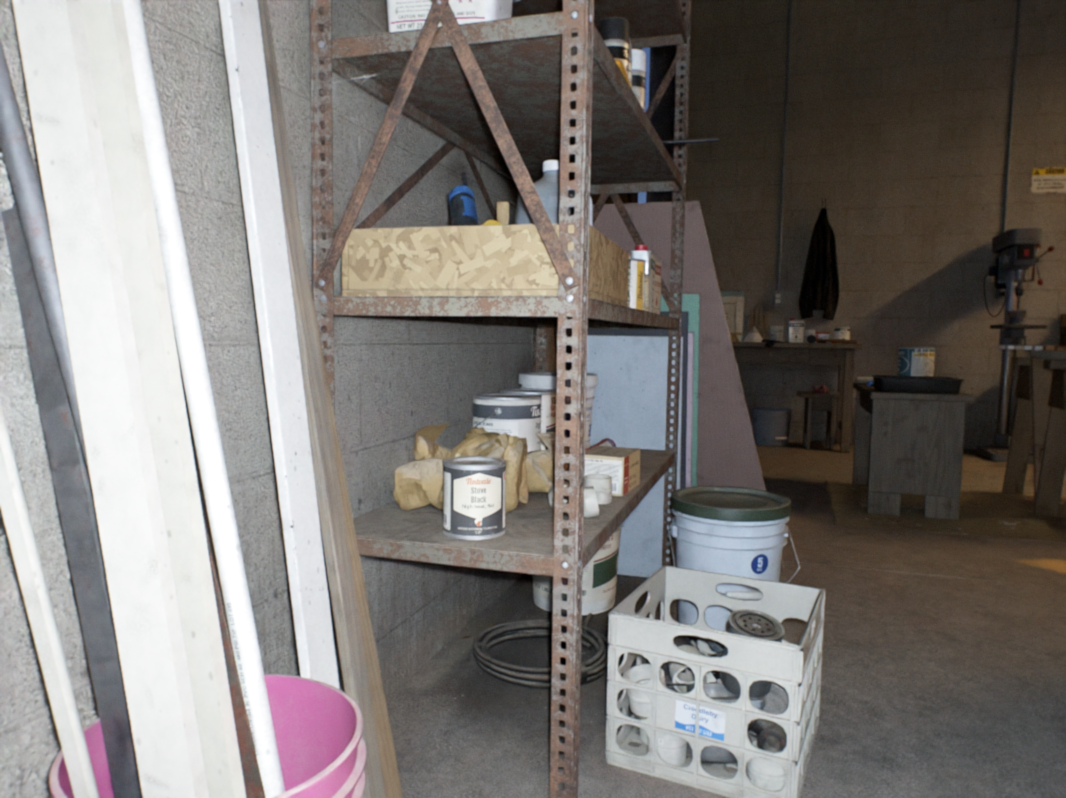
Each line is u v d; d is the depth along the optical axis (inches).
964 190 215.95
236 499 44.63
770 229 232.30
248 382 45.25
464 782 51.63
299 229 43.28
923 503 144.07
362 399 57.85
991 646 76.26
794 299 231.77
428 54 50.17
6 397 31.03
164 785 27.76
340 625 42.98
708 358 94.55
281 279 40.76
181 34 39.27
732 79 232.33
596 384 86.82
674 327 85.65
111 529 27.73
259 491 46.61
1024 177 211.34
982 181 214.45
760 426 220.59
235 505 44.57
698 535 72.59
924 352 151.10
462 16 49.03
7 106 28.73
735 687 51.98
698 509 71.86
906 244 221.43
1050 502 133.73
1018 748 57.03
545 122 65.56
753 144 231.94
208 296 41.81
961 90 214.36
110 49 29.19
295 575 39.97
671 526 75.87
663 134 230.11
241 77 39.03
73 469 30.26
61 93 27.28
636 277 69.79
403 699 63.31
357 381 57.01
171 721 27.55
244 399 44.96
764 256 233.44
